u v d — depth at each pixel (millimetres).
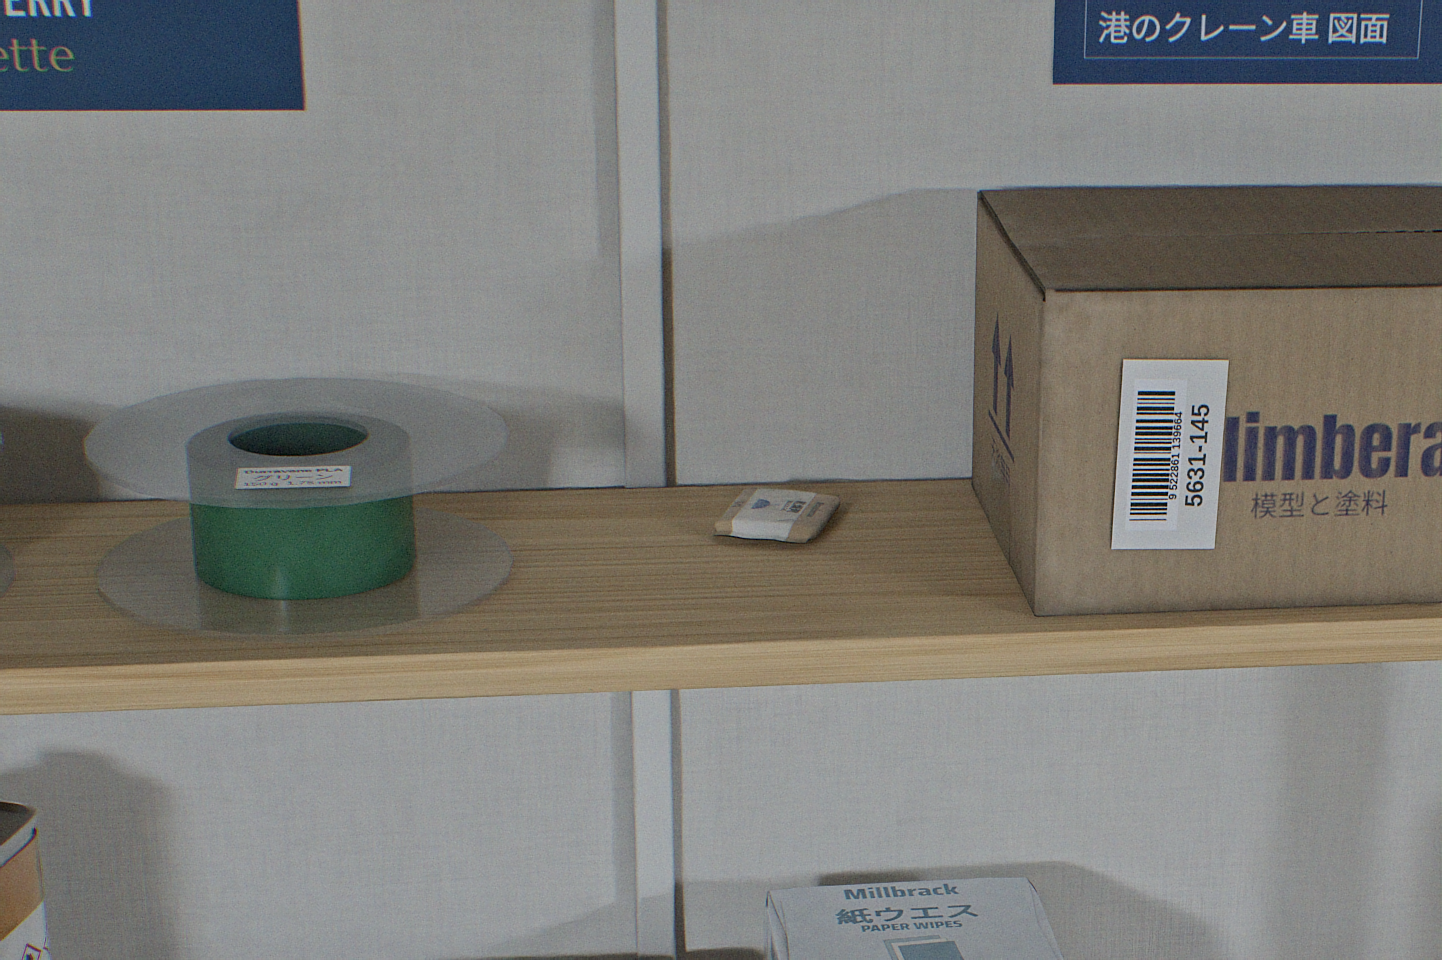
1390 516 1259
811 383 1383
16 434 1323
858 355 1382
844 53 1331
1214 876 1515
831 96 1337
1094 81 1355
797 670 1218
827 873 1474
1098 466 1226
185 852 1408
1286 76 1371
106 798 1391
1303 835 1516
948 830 1478
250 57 1283
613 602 1244
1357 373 1233
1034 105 1355
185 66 1279
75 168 1287
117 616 1209
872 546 1315
